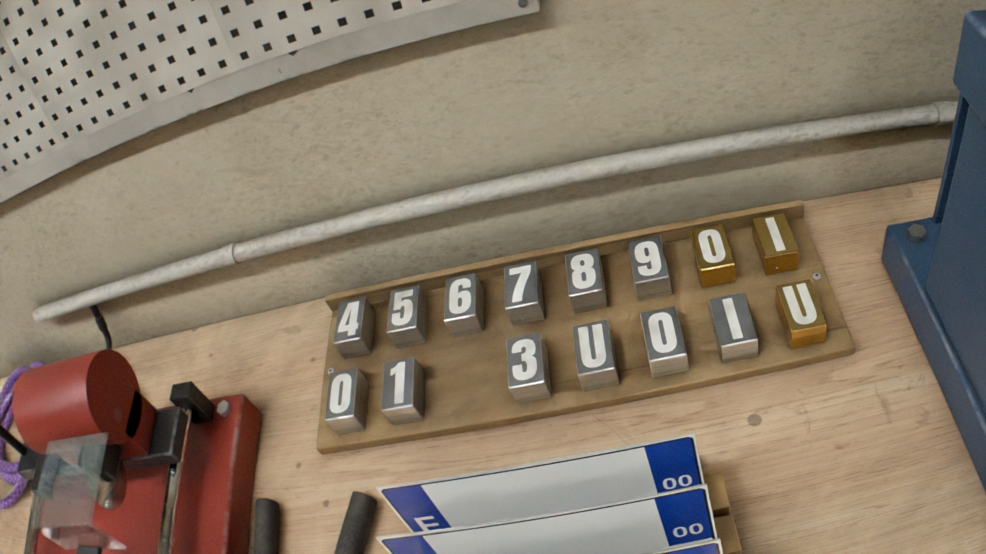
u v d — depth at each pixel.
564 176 0.629
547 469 0.417
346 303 0.623
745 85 0.628
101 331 0.605
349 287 0.682
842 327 0.632
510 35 0.530
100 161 0.462
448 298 0.626
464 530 0.384
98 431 0.375
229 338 0.641
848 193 0.765
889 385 0.606
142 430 0.435
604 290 0.643
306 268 0.645
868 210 0.742
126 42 0.386
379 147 0.570
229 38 0.428
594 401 0.587
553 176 0.627
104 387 0.393
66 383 0.366
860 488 0.545
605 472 0.431
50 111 0.387
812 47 0.612
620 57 0.574
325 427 0.563
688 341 0.625
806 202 0.750
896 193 0.758
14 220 0.450
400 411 0.554
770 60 0.613
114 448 0.404
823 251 0.706
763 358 0.612
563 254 0.677
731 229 0.708
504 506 0.433
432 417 0.574
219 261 0.576
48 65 0.358
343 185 0.587
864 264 0.694
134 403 0.432
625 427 0.584
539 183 0.626
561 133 0.617
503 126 0.594
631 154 0.639
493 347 0.622
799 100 0.655
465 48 0.527
